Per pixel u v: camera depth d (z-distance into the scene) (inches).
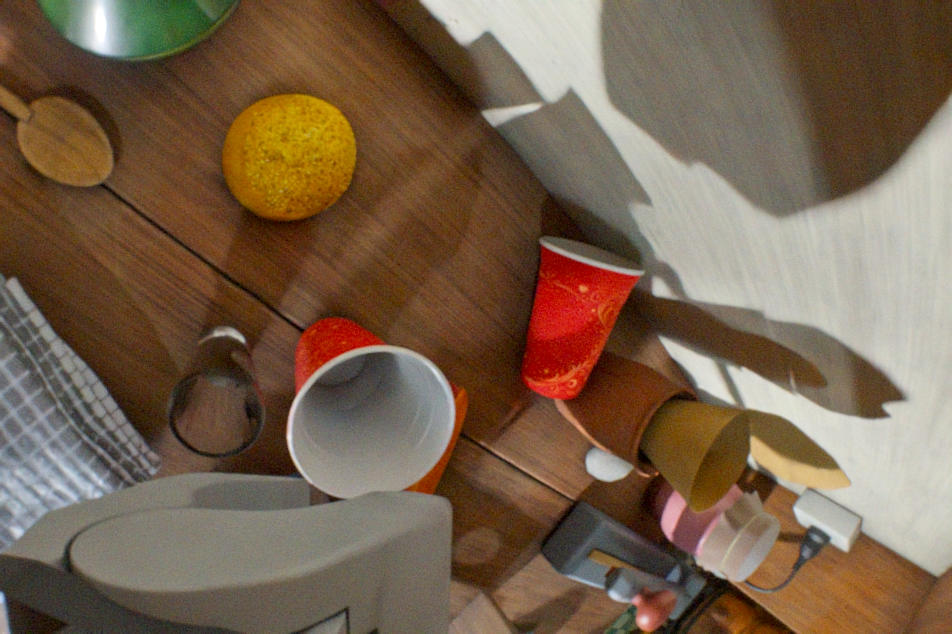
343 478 8.44
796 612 17.63
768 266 8.33
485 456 15.12
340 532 3.49
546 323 12.50
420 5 8.42
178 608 2.15
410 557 3.87
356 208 10.79
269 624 2.48
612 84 7.16
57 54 6.57
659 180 8.74
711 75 5.47
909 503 11.10
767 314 9.87
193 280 9.54
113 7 5.06
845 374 9.05
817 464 9.12
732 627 34.16
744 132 5.95
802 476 9.93
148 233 8.76
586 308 11.81
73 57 6.76
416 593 3.95
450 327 13.00
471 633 15.83
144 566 2.34
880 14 2.97
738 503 16.80
